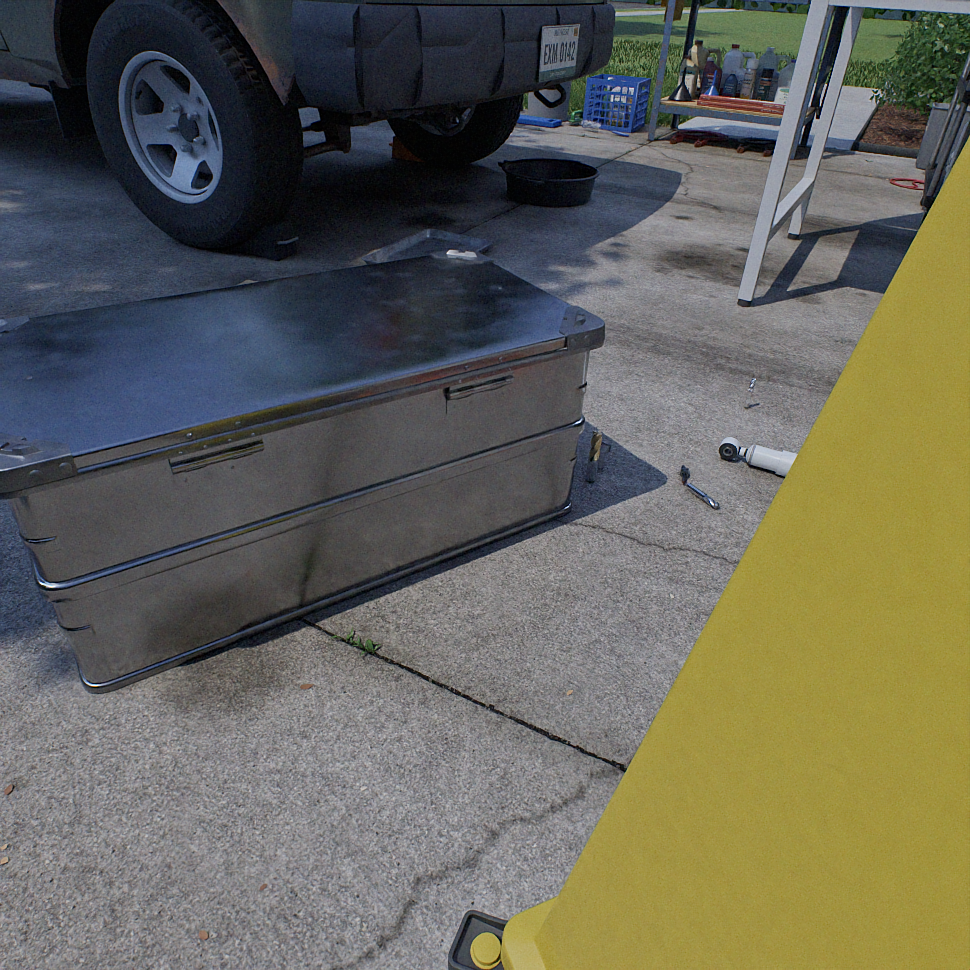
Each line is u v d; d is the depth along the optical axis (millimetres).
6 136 3627
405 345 978
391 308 1083
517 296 1147
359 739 872
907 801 242
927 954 241
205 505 857
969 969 228
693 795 350
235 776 825
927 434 221
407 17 1761
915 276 219
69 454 727
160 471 803
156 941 682
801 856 289
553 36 2257
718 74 4225
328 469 929
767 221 1976
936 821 233
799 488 269
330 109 2268
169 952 675
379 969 672
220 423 803
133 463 765
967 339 206
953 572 218
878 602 243
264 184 2091
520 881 743
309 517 943
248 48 1970
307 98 1857
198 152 2211
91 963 665
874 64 10190
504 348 984
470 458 1054
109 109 2181
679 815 363
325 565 1012
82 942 679
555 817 802
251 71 1960
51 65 2215
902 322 224
